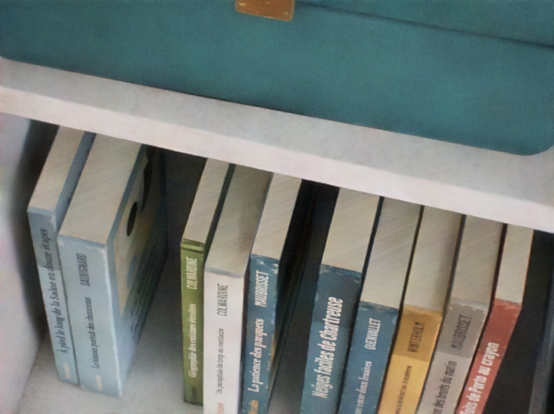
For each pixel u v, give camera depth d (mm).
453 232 761
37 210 737
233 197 767
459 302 724
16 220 792
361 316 743
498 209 580
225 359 819
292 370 910
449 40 530
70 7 558
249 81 574
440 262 750
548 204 571
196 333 814
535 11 508
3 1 563
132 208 797
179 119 587
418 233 759
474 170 578
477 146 581
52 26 570
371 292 739
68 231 752
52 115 600
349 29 536
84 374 878
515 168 580
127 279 829
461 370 779
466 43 529
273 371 863
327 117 583
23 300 846
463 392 804
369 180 584
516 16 512
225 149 590
